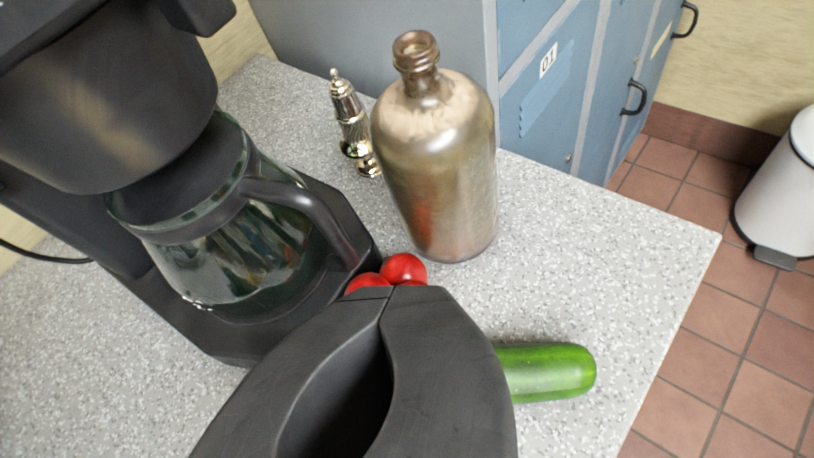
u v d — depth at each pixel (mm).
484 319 371
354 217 400
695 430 1058
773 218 1147
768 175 1123
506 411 85
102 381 413
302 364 105
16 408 416
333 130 531
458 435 81
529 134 606
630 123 1243
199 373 398
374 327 121
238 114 584
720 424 1055
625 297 357
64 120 184
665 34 1080
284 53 659
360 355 118
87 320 454
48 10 146
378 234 438
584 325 352
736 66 1190
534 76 530
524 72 501
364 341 118
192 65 224
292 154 523
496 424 82
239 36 625
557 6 495
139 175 224
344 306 132
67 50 167
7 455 393
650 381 322
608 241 386
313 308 359
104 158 207
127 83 191
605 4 627
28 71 164
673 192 1400
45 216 322
